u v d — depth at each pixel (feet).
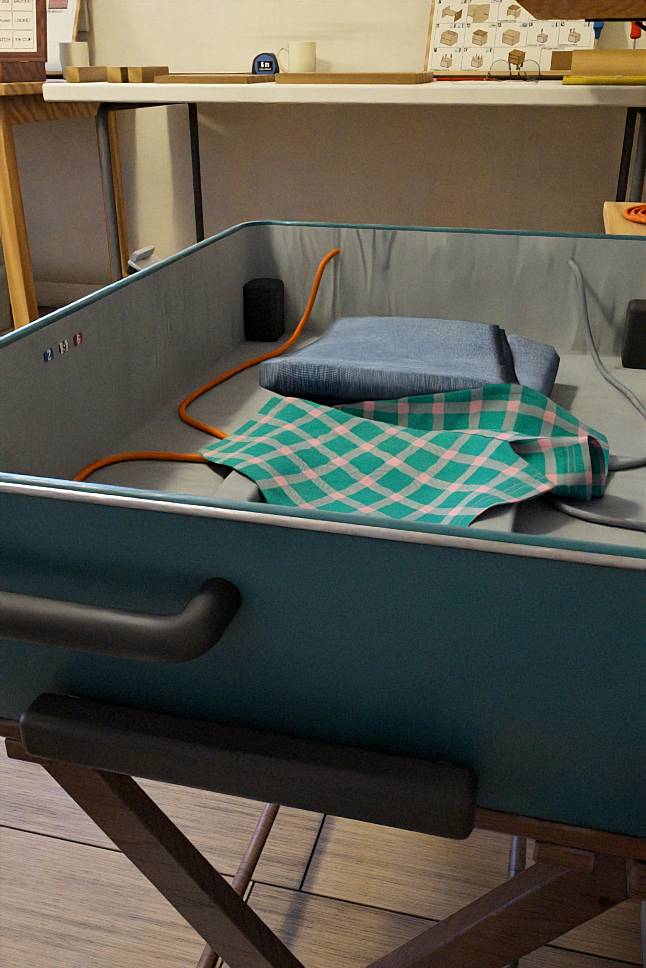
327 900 3.049
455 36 7.785
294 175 9.110
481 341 2.657
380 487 2.087
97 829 3.333
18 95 7.580
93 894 3.073
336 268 3.159
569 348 3.069
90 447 2.203
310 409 2.323
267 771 1.196
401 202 8.953
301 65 8.253
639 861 1.220
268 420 2.316
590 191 8.471
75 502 1.196
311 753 1.209
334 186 9.055
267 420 2.318
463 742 1.197
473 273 3.046
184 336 2.695
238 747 1.220
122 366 2.323
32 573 1.267
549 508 2.013
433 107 8.516
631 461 2.203
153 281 2.448
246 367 2.921
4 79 7.166
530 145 8.438
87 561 1.233
